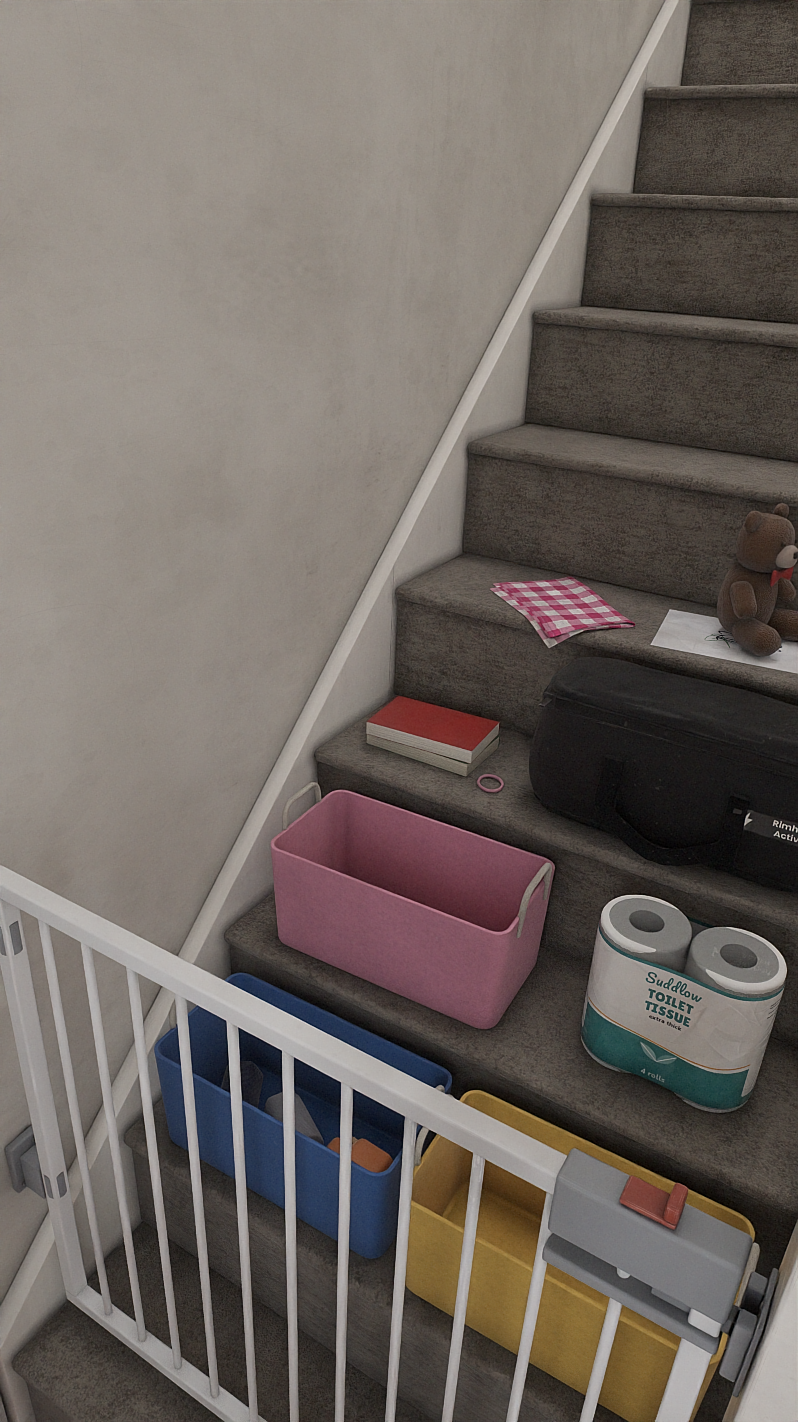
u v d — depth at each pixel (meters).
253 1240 1.248
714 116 1.854
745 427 1.616
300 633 1.417
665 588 1.562
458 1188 1.241
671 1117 1.122
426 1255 1.070
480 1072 1.228
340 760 1.449
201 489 1.149
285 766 1.441
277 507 1.287
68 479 0.975
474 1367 1.058
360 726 1.544
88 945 0.890
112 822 1.172
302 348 1.242
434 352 1.531
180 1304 1.297
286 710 1.440
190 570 1.172
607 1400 1.006
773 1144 1.093
